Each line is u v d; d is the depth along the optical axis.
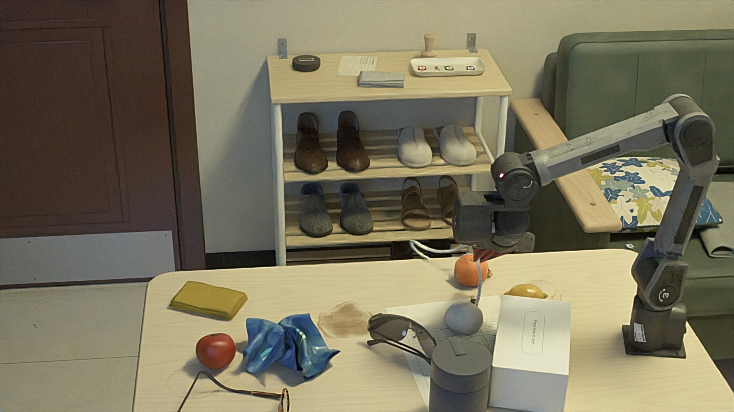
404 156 2.922
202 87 3.029
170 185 3.166
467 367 1.548
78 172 3.106
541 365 1.622
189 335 1.818
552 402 1.631
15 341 3.042
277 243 3.263
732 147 3.010
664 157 2.997
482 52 3.030
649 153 2.988
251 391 1.678
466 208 1.621
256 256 3.303
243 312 1.880
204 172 3.158
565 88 2.916
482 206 1.622
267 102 3.074
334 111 3.111
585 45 2.870
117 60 2.962
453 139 2.957
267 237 3.289
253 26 2.960
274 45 2.993
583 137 1.621
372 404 1.661
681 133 1.574
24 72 2.942
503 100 2.809
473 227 1.632
